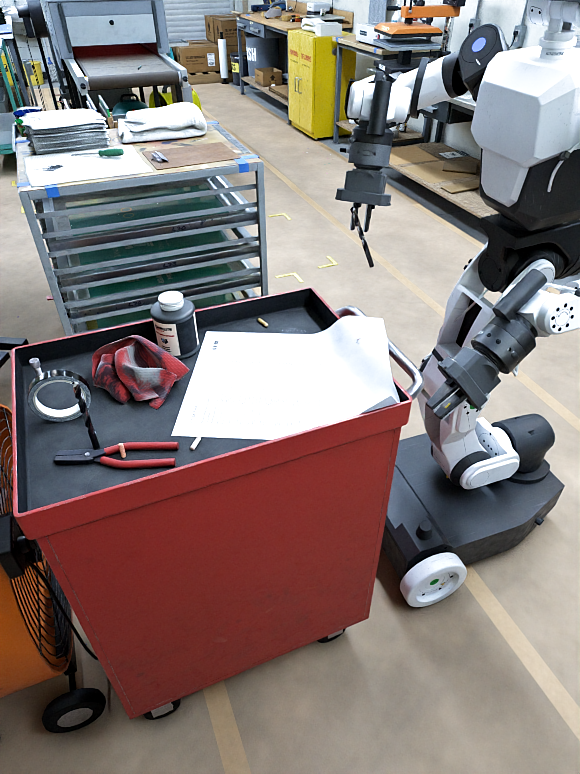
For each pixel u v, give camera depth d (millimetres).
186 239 2351
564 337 2732
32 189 1741
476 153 4389
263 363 1112
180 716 1391
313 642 1537
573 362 2568
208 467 846
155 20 4127
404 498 1696
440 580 1582
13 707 1409
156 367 1045
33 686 1448
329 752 1329
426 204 4140
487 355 934
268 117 6232
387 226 3816
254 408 1003
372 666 1486
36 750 1334
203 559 1004
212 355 1134
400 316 2889
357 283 3172
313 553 1145
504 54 1051
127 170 1884
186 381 1067
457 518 1663
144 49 4526
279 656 1507
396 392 986
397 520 1631
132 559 924
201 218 2081
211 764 1310
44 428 963
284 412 995
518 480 1762
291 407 1006
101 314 2110
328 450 955
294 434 883
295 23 5659
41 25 5330
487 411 2299
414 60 4155
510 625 1575
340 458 983
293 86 5515
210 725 1375
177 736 1356
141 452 917
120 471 884
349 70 5182
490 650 1520
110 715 1393
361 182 1162
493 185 1136
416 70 1262
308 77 5157
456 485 1692
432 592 1609
